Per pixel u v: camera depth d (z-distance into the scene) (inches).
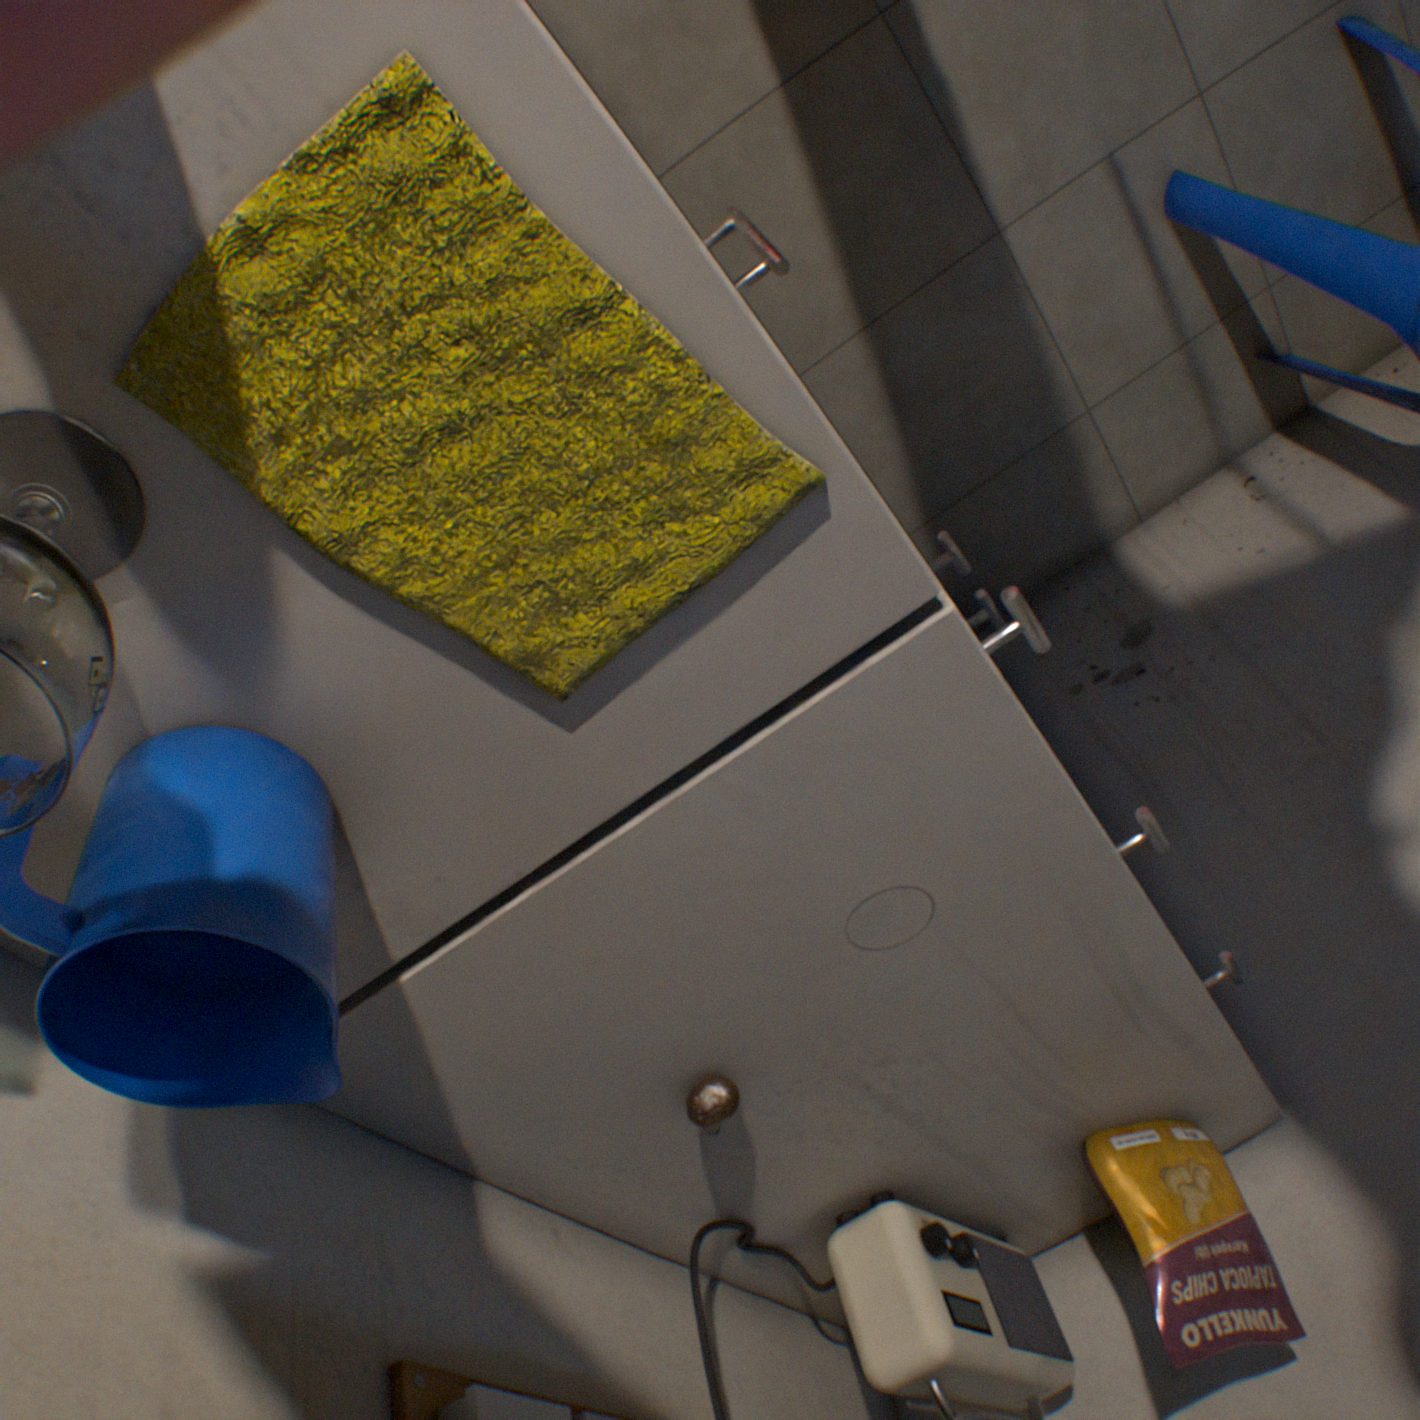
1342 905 45.60
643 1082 29.61
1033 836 26.87
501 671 20.40
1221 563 59.75
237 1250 22.55
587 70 43.46
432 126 14.33
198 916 15.97
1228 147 51.26
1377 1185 38.67
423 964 24.85
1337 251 44.17
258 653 18.97
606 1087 29.38
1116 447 61.03
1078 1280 42.96
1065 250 53.05
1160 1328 33.03
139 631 18.15
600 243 16.06
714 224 48.70
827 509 19.84
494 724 21.11
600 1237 34.37
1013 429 58.86
